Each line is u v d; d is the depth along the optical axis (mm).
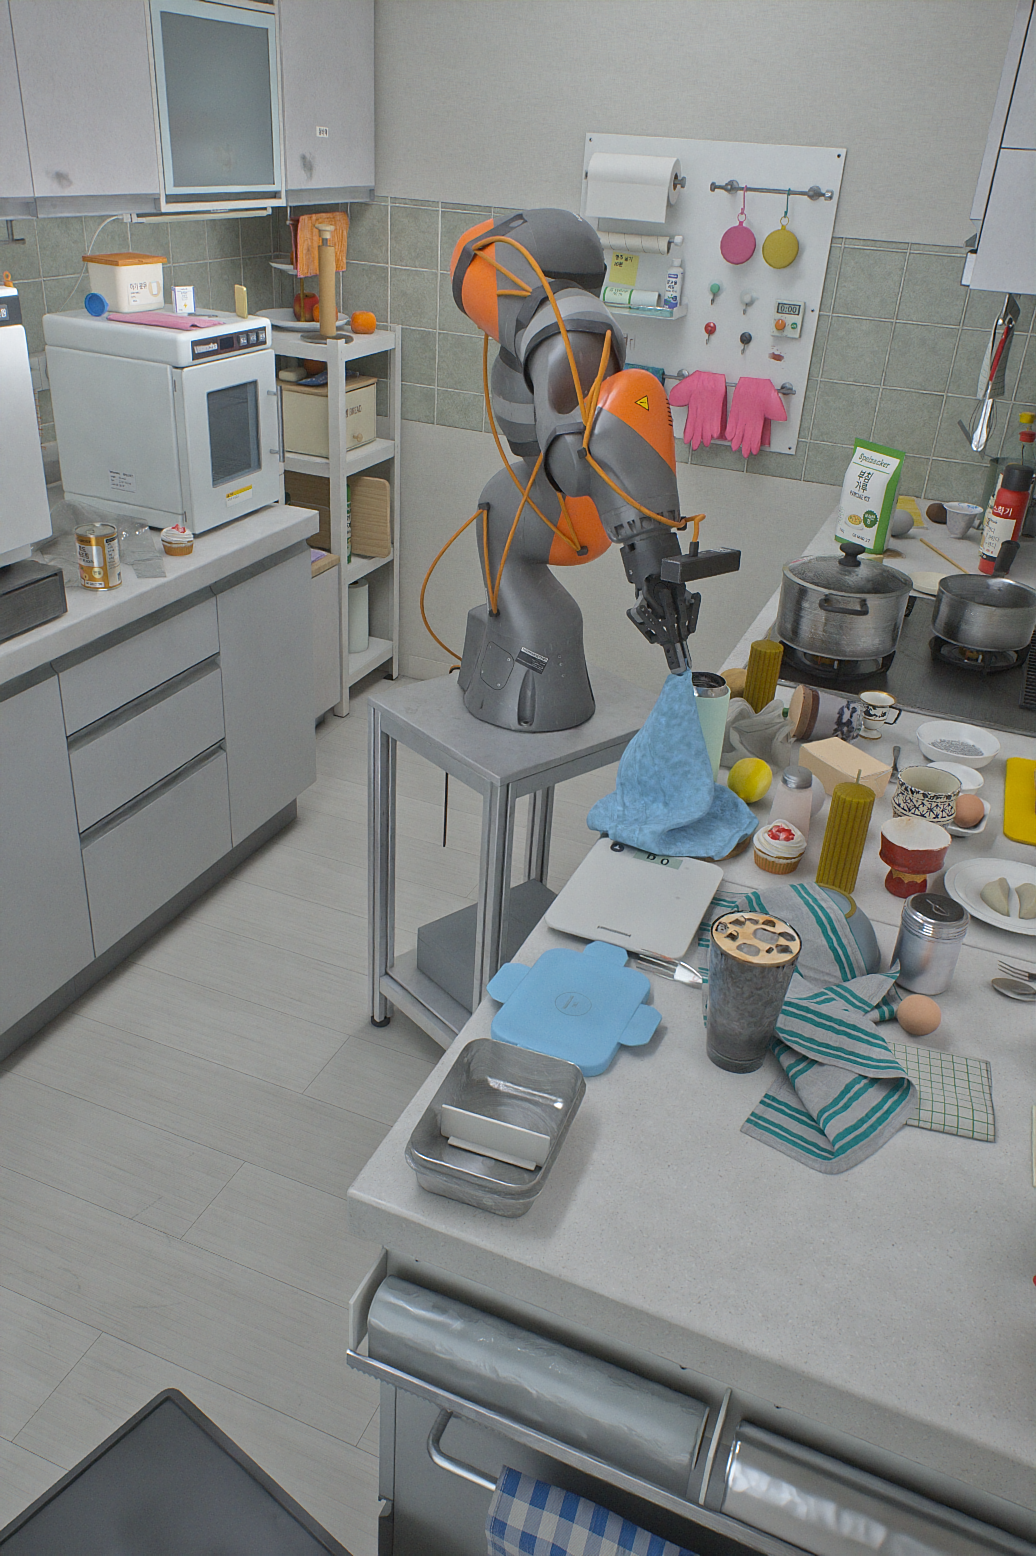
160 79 2602
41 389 2882
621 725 2167
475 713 2158
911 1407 919
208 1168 2191
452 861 3137
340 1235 2078
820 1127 1166
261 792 2954
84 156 2454
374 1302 1080
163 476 2571
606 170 3110
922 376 3150
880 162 2991
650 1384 1026
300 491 3755
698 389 3306
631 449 1480
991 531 2689
